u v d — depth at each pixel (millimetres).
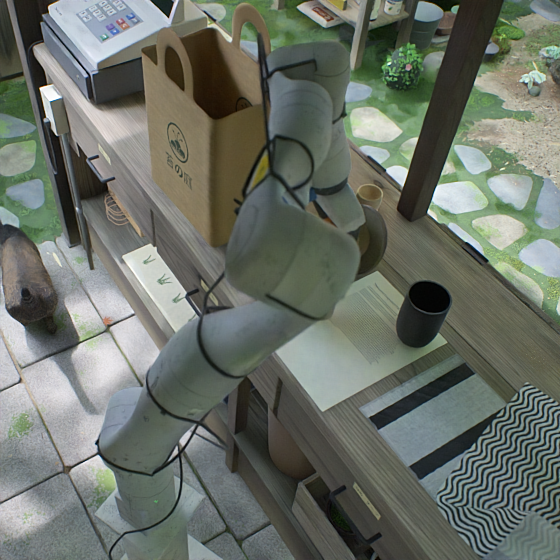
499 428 1130
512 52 3476
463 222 2658
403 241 1407
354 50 3259
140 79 1693
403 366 1205
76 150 1982
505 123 3083
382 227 1063
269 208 562
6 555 1800
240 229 583
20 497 1902
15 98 3105
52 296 2140
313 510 1490
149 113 1351
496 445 1109
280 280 560
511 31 3551
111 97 1685
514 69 3378
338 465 1161
